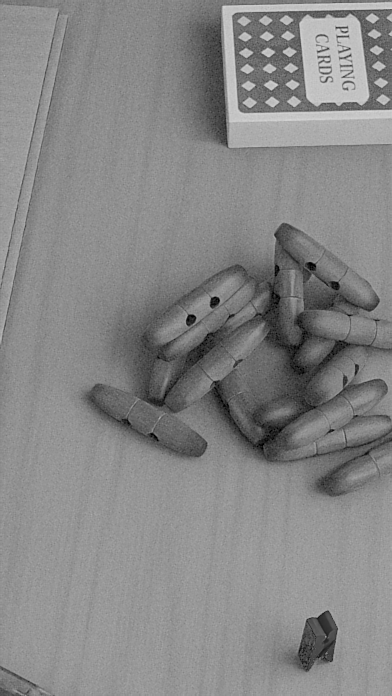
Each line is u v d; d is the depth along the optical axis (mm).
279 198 624
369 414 572
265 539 545
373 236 614
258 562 541
